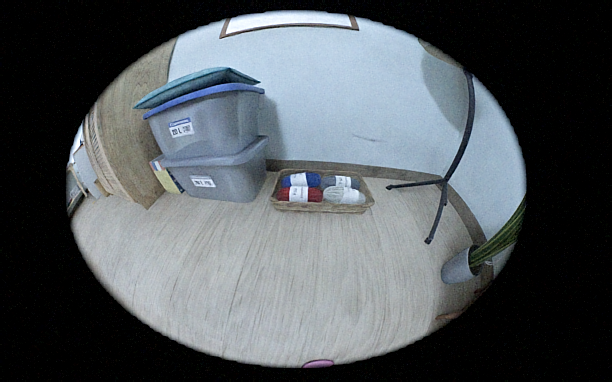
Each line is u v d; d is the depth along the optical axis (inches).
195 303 7.27
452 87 7.31
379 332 3.93
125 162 12.47
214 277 11.01
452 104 10.86
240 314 7.35
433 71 6.60
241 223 18.11
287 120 21.47
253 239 16.03
